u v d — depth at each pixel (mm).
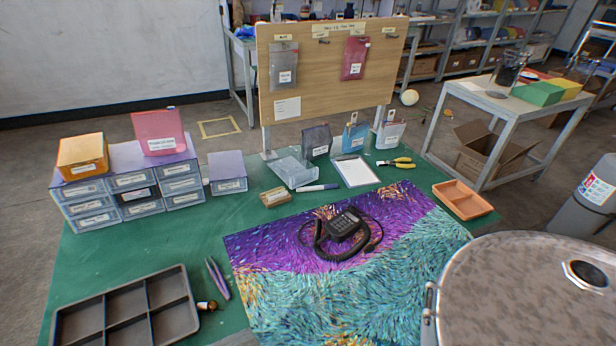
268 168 1064
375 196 963
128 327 607
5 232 1729
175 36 2773
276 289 689
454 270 629
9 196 1965
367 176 1043
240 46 2427
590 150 2746
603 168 1513
